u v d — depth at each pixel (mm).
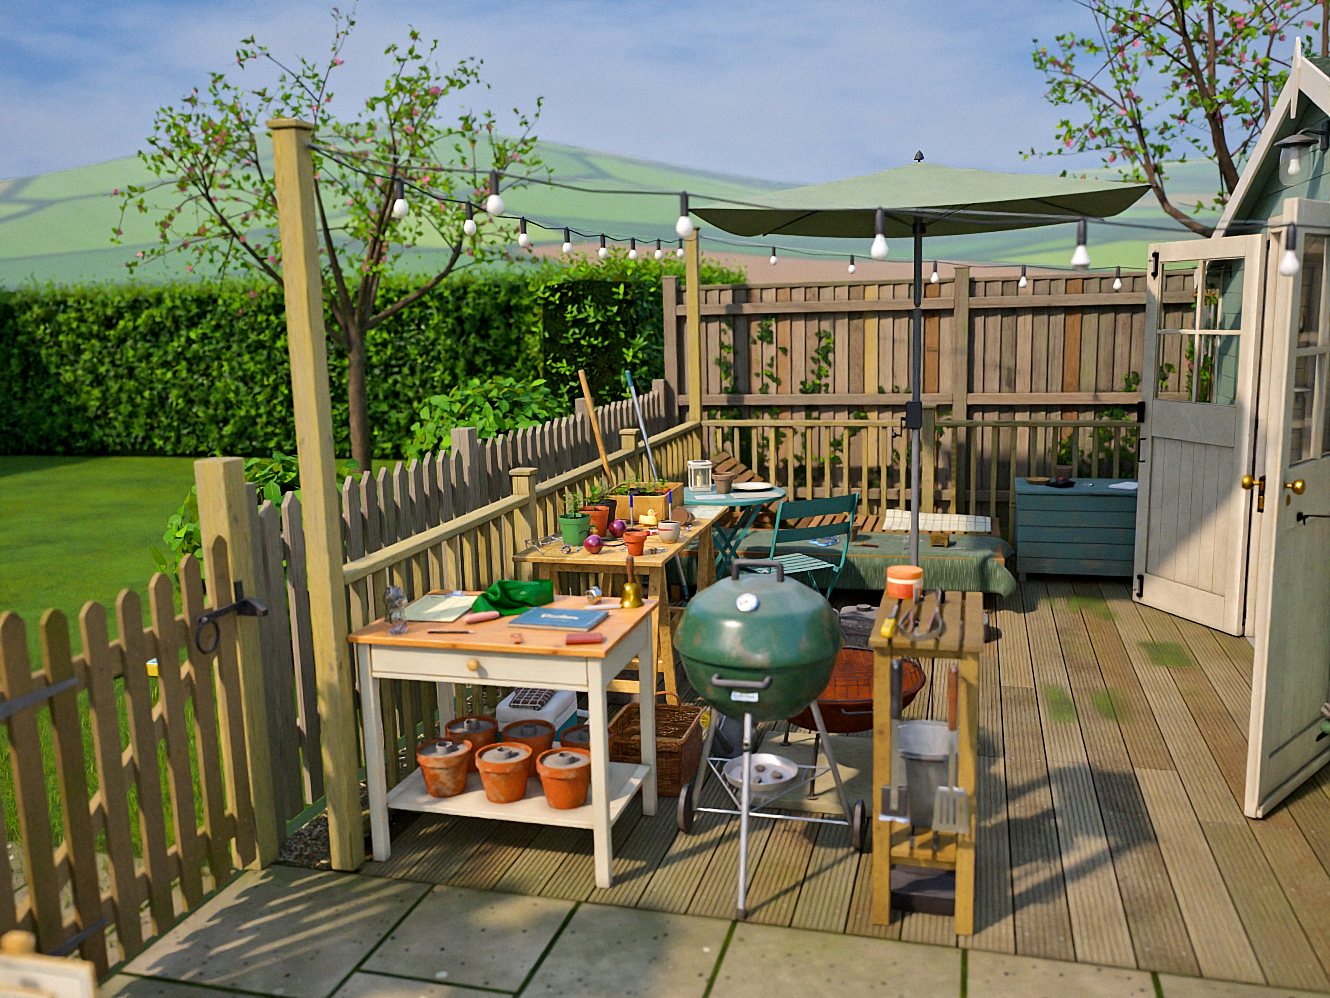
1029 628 5682
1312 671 3796
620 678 4709
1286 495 3415
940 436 7460
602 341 8036
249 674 3311
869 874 3275
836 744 4158
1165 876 3218
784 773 3335
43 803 2582
